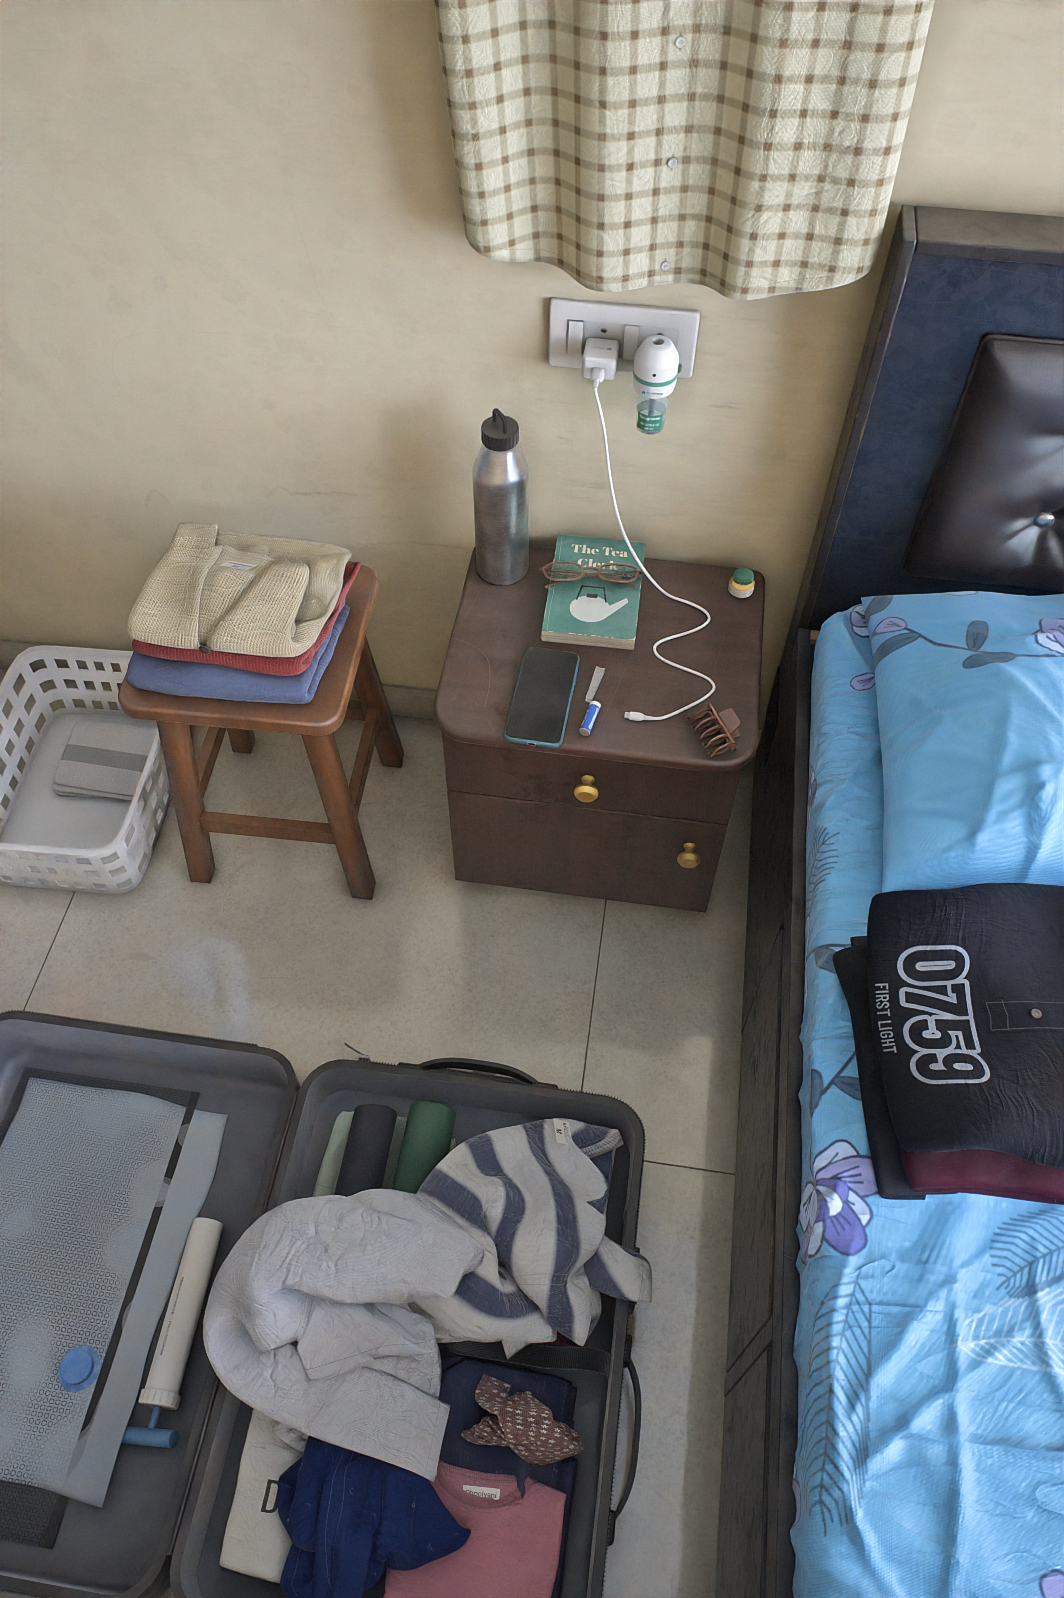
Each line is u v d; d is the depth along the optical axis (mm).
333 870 1903
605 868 1739
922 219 1221
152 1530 1367
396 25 1186
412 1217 1359
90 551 1875
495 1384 1393
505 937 1833
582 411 1524
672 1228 1578
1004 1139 1036
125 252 1437
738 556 1682
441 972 1798
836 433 1494
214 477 1710
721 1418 1446
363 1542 1251
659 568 1667
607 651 1575
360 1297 1311
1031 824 1218
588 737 1490
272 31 1208
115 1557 1352
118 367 1577
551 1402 1387
